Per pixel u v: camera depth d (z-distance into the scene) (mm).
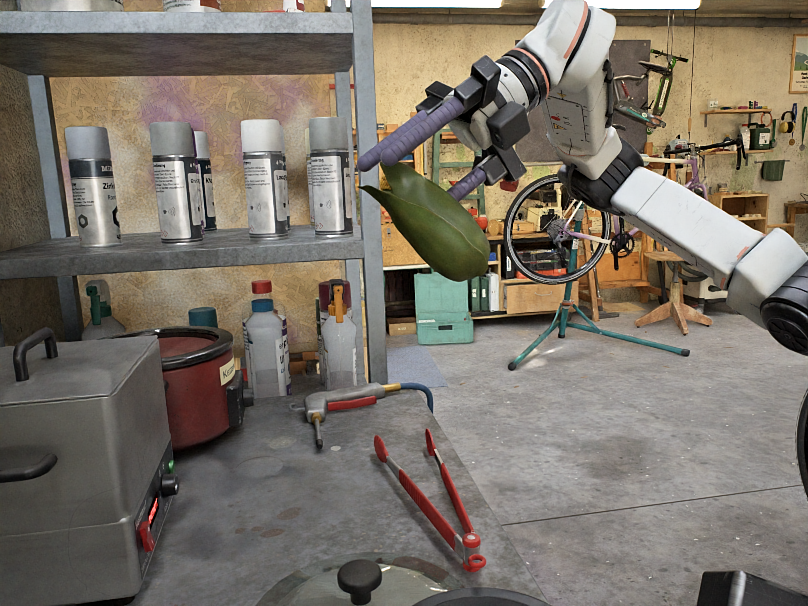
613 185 999
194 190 1032
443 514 653
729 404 3275
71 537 502
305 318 1453
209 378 804
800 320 819
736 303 924
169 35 927
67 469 491
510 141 628
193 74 1277
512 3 4853
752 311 906
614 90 4877
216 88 1328
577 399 3424
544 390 3581
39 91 1227
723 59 5530
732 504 2323
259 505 685
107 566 511
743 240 886
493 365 4071
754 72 5603
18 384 518
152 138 1002
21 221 1158
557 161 5426
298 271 1430
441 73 5130
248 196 1056
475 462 2731
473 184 660
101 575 512
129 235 1276
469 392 3593
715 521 2217
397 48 5032
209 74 1284
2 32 880
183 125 1005
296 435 866
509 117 613
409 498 688
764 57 5594
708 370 3820
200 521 657
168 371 767
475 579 548
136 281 1372
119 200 1335
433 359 4249
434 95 691
